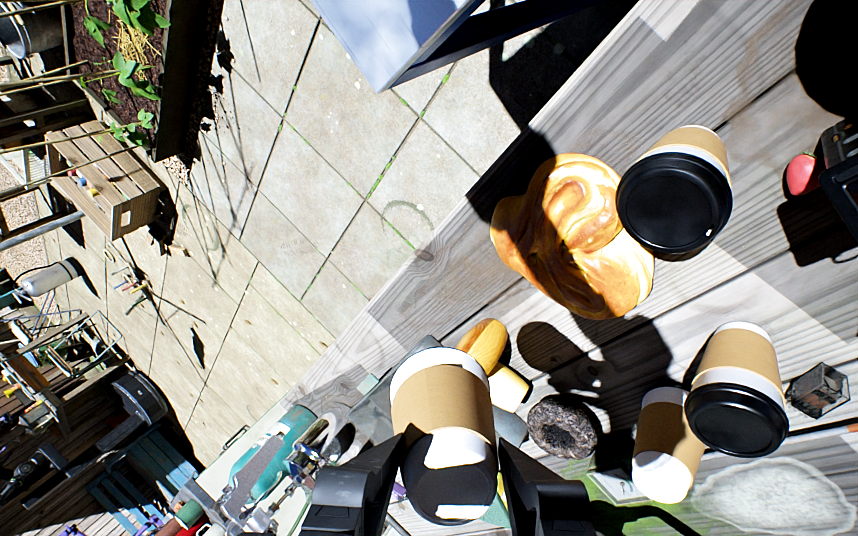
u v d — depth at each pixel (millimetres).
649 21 332
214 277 2839
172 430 5445
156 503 5494
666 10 324
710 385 343
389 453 222
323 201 1956
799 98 310
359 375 796
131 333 4335
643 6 329
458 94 1394
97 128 2511
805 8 287
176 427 5269
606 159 398
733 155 347
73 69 2192
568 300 432
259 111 1881
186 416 4800
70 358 5791
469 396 264
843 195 237
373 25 423
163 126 2052
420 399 262
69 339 5564
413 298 620
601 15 1097
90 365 4464
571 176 385
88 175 2368
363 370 780
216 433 4542
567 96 388
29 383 3999
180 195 2551
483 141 1430
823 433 402
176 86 1924
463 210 504
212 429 4545
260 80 1790
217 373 3664
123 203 2405
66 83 2588
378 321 688
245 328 2975
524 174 445
